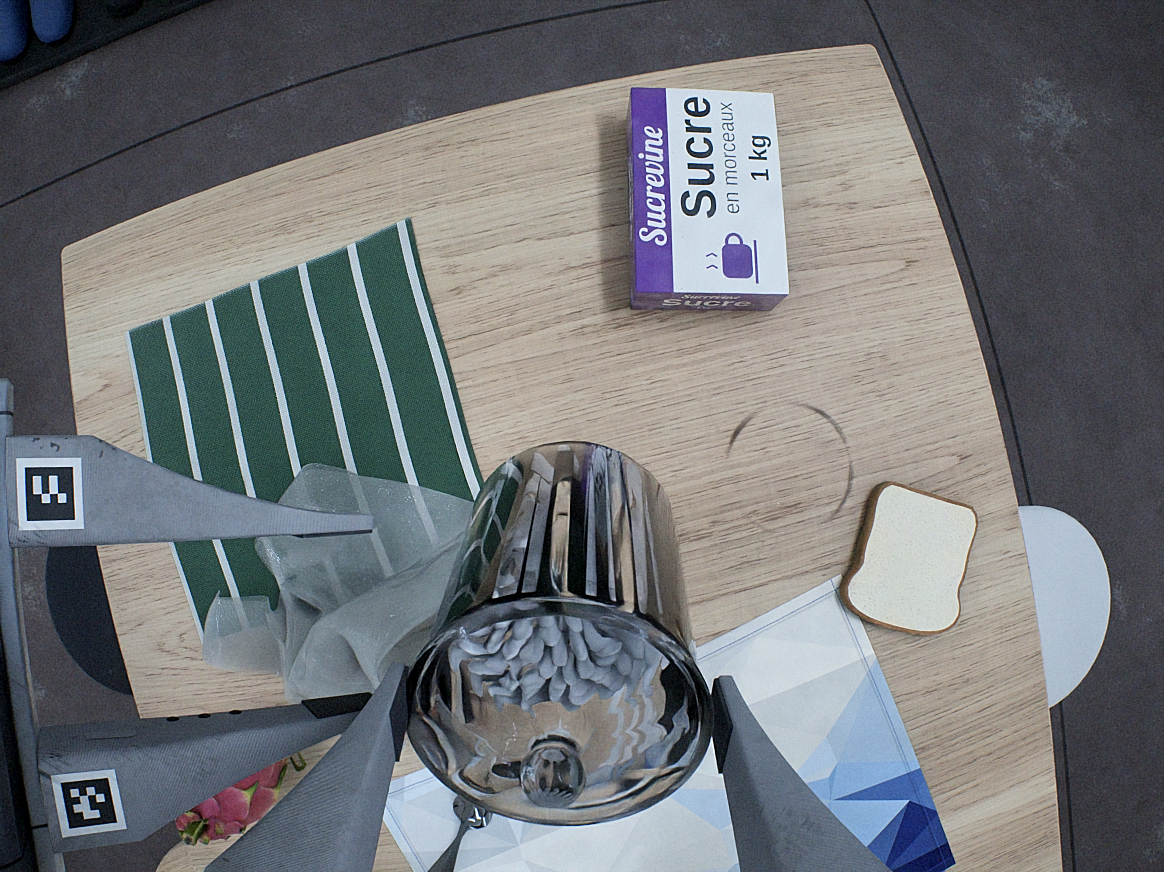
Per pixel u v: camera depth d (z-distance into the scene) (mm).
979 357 602
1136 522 1353
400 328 593
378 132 1377
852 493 592
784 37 1408
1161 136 1419
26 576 1301
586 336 597
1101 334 1379
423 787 568
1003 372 1368
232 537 173
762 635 582
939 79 1410
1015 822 574
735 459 592
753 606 585
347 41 1390
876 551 575
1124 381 1373
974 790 576
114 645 864
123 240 596
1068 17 1435
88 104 1374
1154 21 1443
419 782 568
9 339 1334
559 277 600
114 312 591
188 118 1374
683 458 592
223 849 560
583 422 592
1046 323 1377
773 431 594
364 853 134
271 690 572
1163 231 1401
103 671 859
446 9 1399
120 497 153
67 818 136
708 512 589
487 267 599
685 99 555
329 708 191
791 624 583
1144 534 1351
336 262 596
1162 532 1353
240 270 596
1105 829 1304
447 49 1392
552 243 602
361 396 589
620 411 593
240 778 167
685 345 598
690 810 571
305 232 599
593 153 608
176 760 156
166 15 1375
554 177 606
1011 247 1387
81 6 1380
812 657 581
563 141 608
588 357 596
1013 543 592
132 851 1264
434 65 1389
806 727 577
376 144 605
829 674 581
